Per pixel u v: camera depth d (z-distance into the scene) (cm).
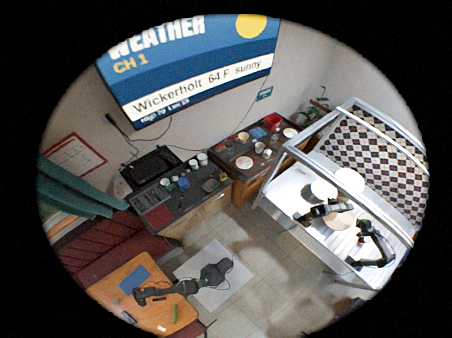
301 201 162.6
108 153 97.1
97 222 125.3
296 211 155.2
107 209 117.8
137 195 144.3
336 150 172.6
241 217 229.5
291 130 180.2
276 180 172.4
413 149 109.9
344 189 81.0
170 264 197.9
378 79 147.4
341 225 136.1
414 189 128.1
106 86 61.7
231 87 110.1
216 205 195.1
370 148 141.5
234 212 232.8
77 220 119.5
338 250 138.4
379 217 74.1
